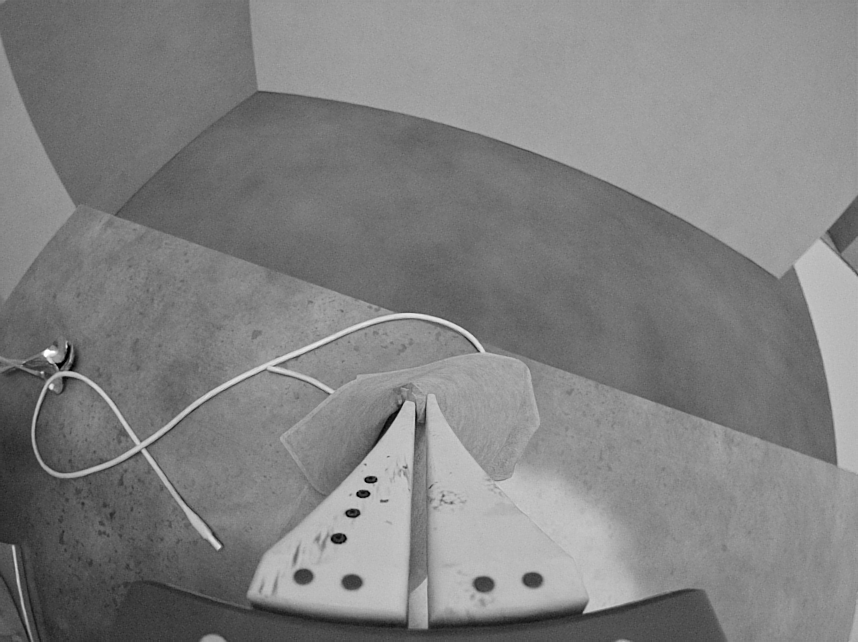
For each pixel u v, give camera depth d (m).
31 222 0.883
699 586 0.231
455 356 0.327
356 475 0.103
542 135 1.828
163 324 0.303
